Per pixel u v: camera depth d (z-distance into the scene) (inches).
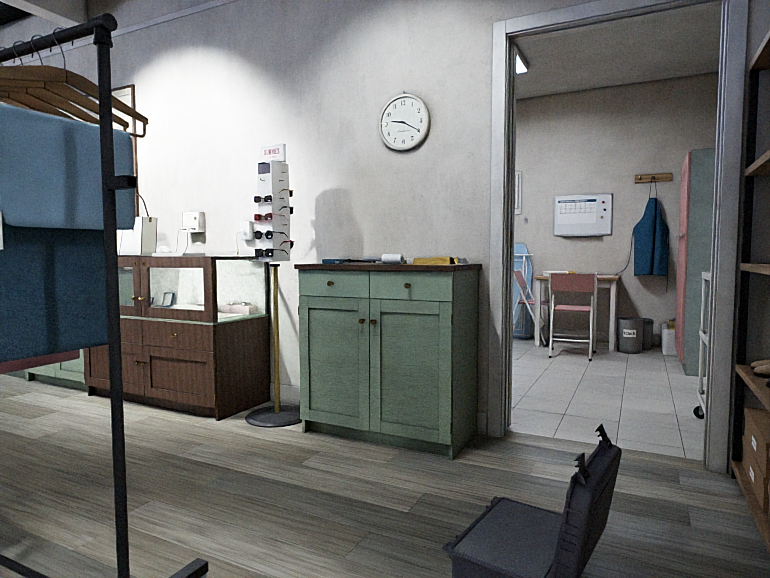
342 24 117.39
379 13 113.06
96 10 155.10
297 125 124.72
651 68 193.13
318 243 124.12
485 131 104.10
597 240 219.93
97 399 135.11
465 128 105.94
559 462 93.67
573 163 222.34
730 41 84.45
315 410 106.92
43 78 42.83
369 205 117.17
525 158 231.34
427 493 81.60
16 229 43.94
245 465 92.58
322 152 121.98
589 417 119.49
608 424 114.58
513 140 107.83
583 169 220.67
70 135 44.50
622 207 214.76
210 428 112.36
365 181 117.25
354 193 118.75
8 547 66.73
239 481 86.05
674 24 156.17
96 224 46.83
